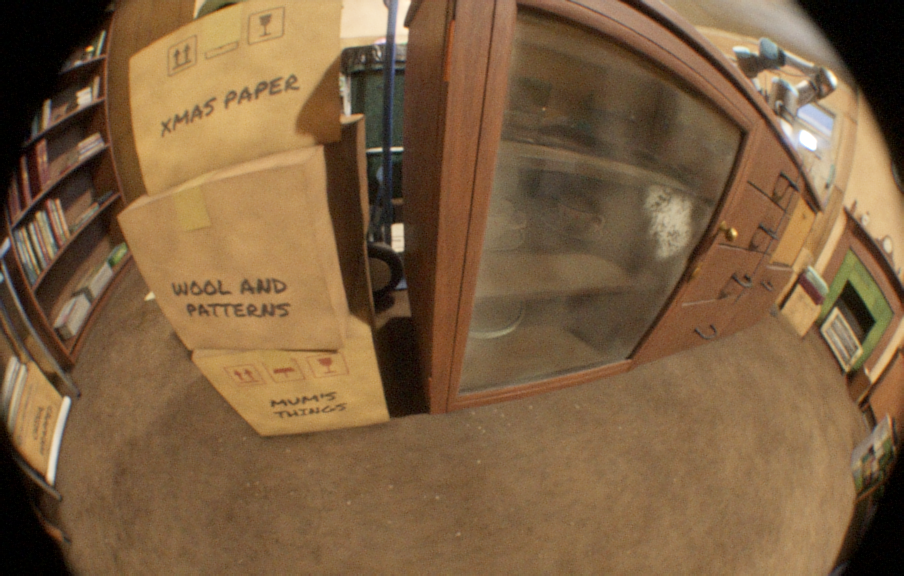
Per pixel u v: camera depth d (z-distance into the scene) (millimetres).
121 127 589
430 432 622
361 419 595
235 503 421
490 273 449
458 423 644
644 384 748
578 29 148
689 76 162
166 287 266
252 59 166
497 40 147
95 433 348
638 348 550
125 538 200
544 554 432
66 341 424
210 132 199
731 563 302
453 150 209
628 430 640
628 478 546
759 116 182
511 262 477
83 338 539
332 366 448
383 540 440
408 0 2150
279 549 379
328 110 248
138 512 283
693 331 582
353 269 482
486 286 425
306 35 174
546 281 448
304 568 364
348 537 432
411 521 475
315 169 251
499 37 145
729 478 497
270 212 243
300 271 299
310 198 246
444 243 270
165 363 622
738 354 864
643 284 479
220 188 209
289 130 245
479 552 437
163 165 187
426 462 570
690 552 373
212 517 377
